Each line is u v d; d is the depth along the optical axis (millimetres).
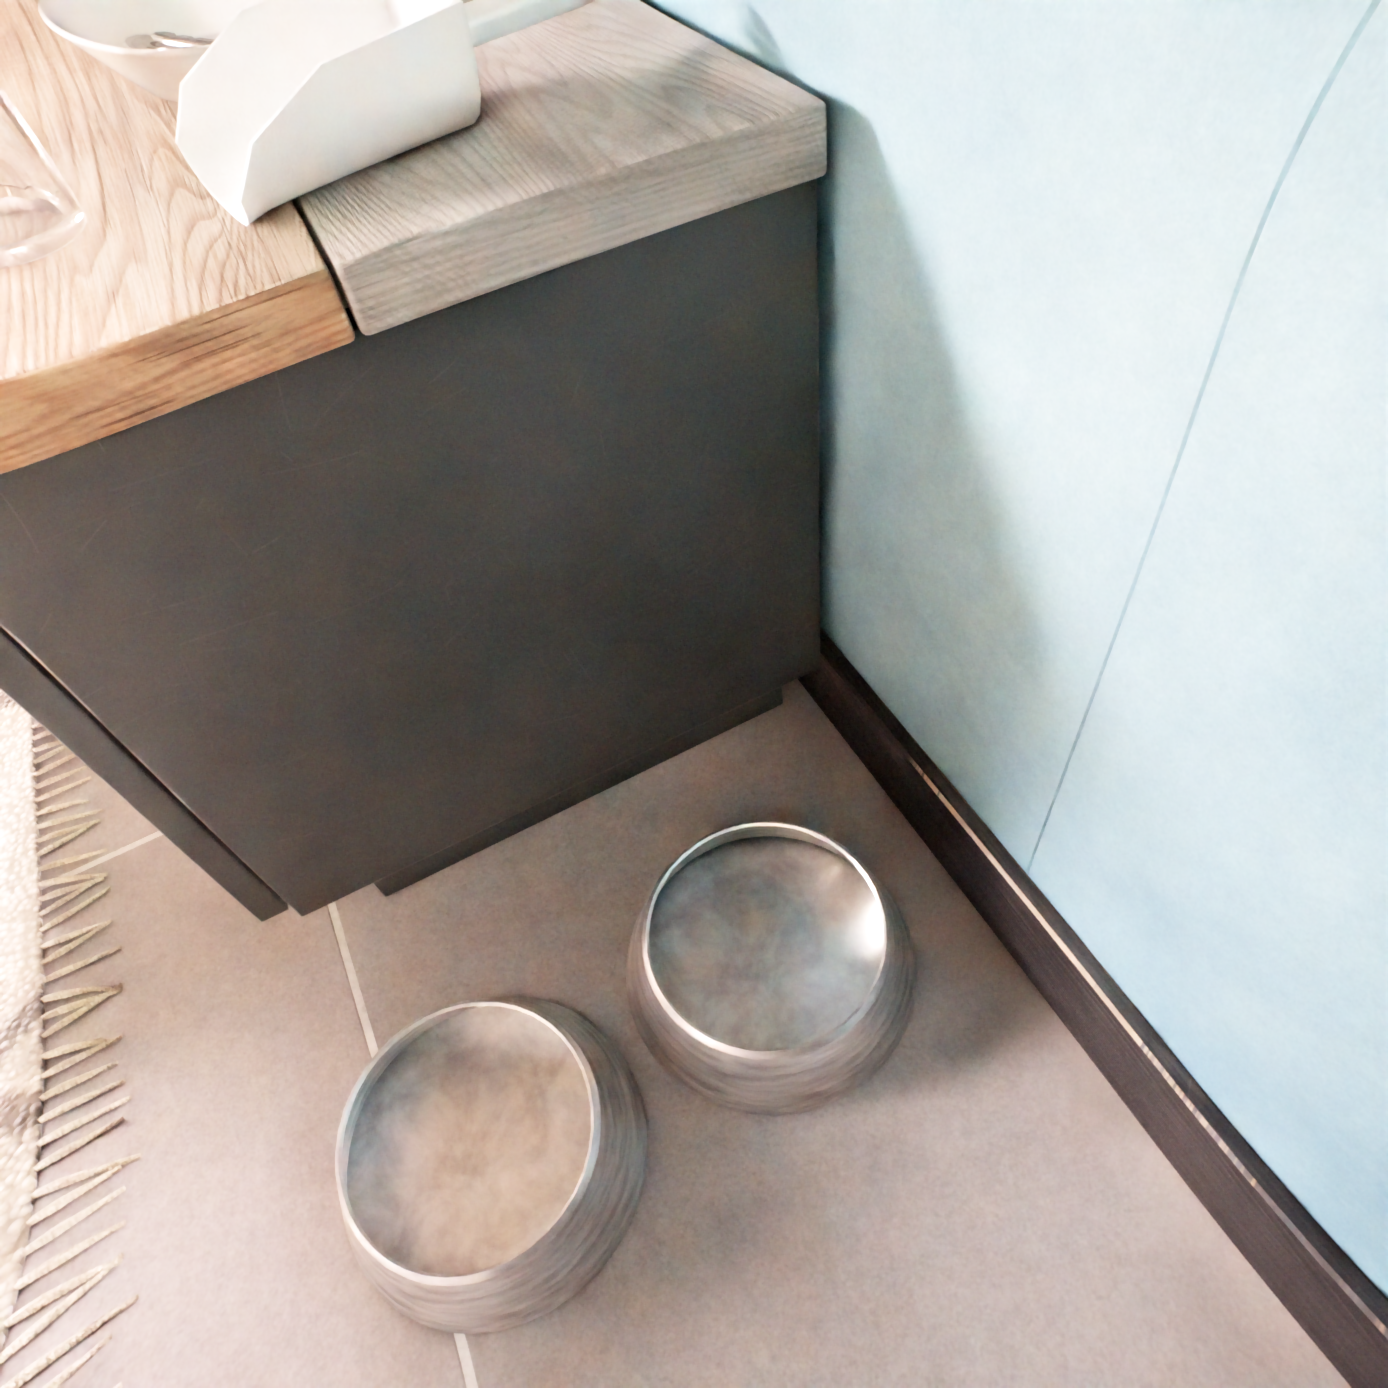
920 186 351
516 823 644
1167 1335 447
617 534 475
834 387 483
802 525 537
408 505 407
